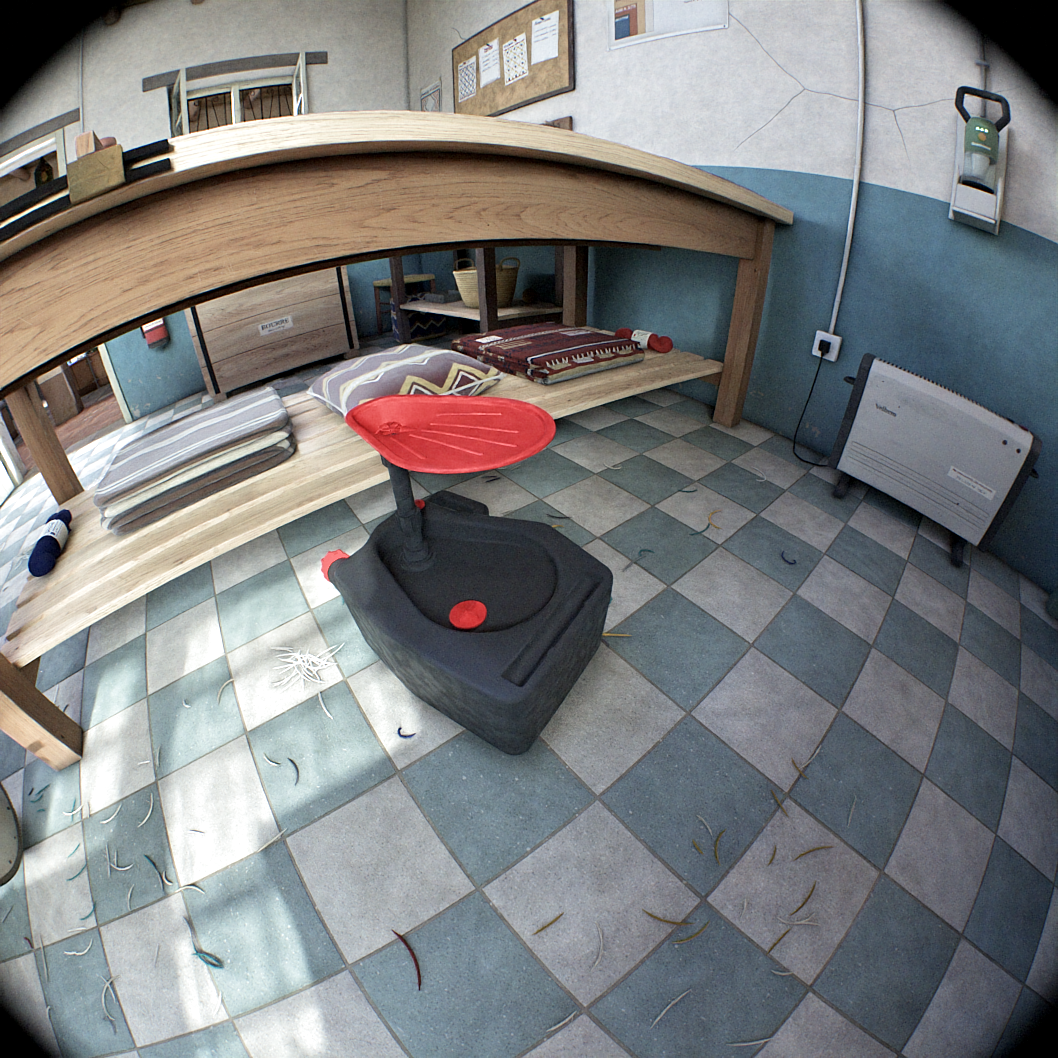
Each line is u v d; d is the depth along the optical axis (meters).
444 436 0.484
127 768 0.491
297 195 0.379
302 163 0.354
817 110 0.660
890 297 0.856
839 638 0.702
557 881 0.439
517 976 0.347
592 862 0.456
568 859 0.460
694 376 1.263
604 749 0.579
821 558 0.881
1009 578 0.788
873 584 0.808
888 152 0.596
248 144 0.267
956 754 0.476
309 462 0.827
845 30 0.394
